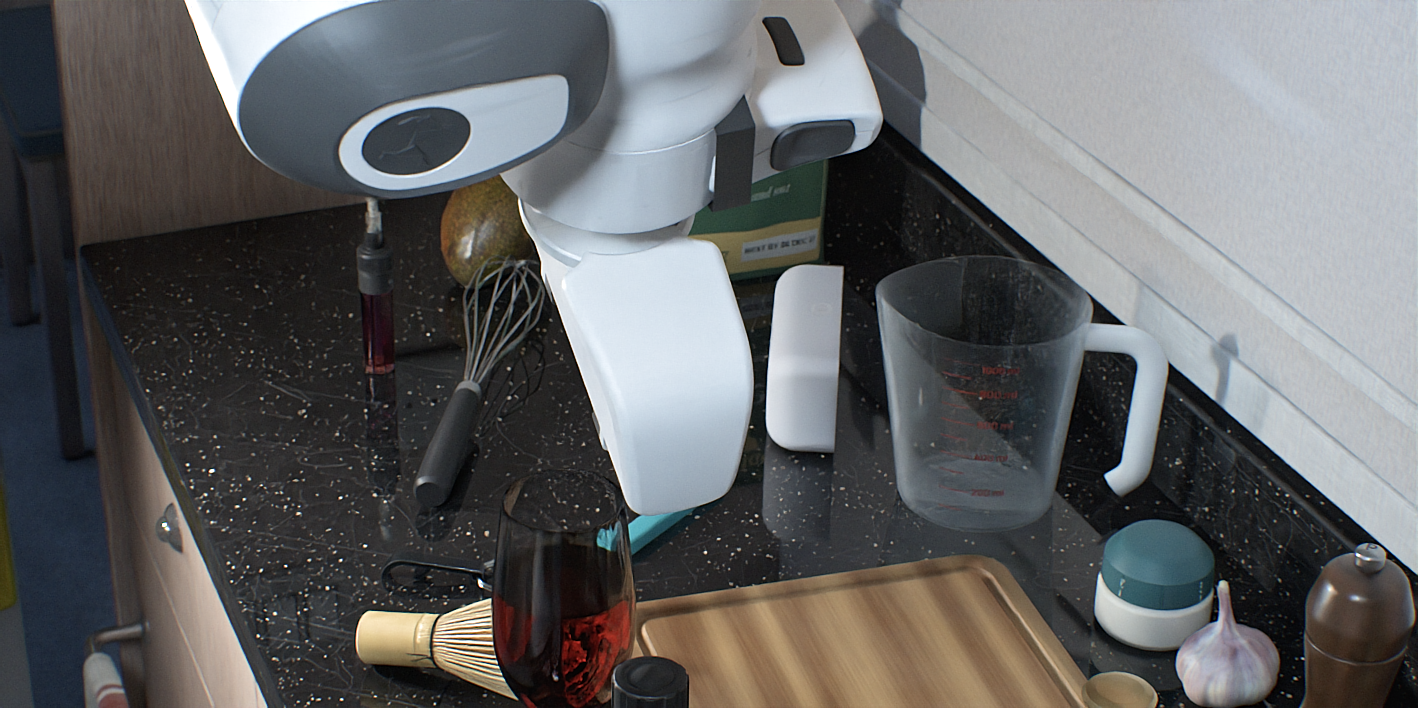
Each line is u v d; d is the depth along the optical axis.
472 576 1.481
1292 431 1.458
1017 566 1.510
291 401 1.666
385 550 1.512
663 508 0.894
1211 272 1.499
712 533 1.535
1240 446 1.500
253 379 1.690
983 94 1.729
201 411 1.652
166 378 1.689
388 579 1.485
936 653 1.399
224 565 1.495
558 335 1.753
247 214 1.904
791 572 1.500
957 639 1.411
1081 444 1.637
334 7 0.710
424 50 0.716
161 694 1.970
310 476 1.584
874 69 1.898
